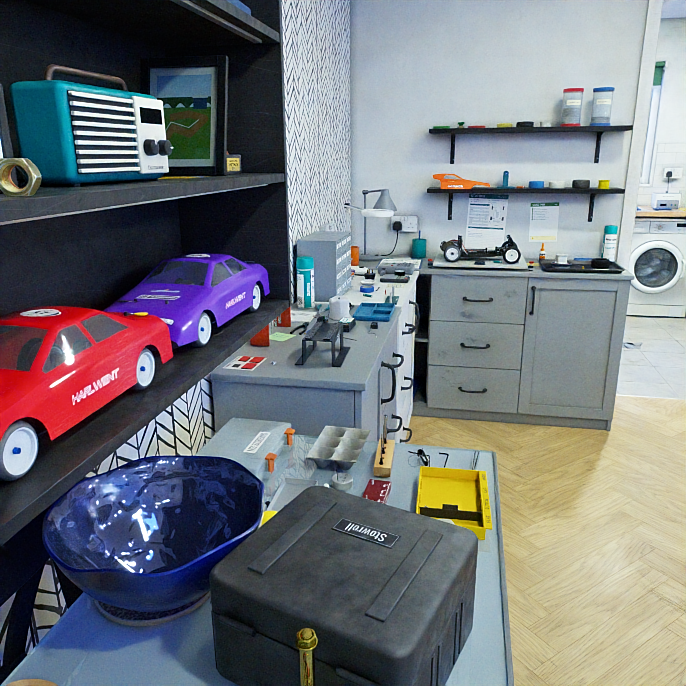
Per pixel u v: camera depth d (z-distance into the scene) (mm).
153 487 997
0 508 586
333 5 2833
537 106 3143
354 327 2034
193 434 1575
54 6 946
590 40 3011
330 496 896
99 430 752
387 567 741
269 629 695
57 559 755
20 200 560
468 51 3134
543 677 1662
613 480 2660
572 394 3099
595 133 3125
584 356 3032
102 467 1178
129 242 1219
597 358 3022
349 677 642
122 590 744
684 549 2193
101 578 734
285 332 1983
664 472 2723
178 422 1488
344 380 1555
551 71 3084
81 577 740
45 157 768
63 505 886
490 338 3093
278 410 1618
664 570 2084
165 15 1013
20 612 849
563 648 1759
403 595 693
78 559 863
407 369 2808
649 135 5414
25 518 588
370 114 3319
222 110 1086
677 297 5193
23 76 911
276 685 715
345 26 3109
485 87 3167
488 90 3168
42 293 976
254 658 723
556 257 3037
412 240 3385
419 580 718
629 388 3698
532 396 3144
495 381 3153
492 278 3004
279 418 1625
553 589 1998
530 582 2031
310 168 2579
